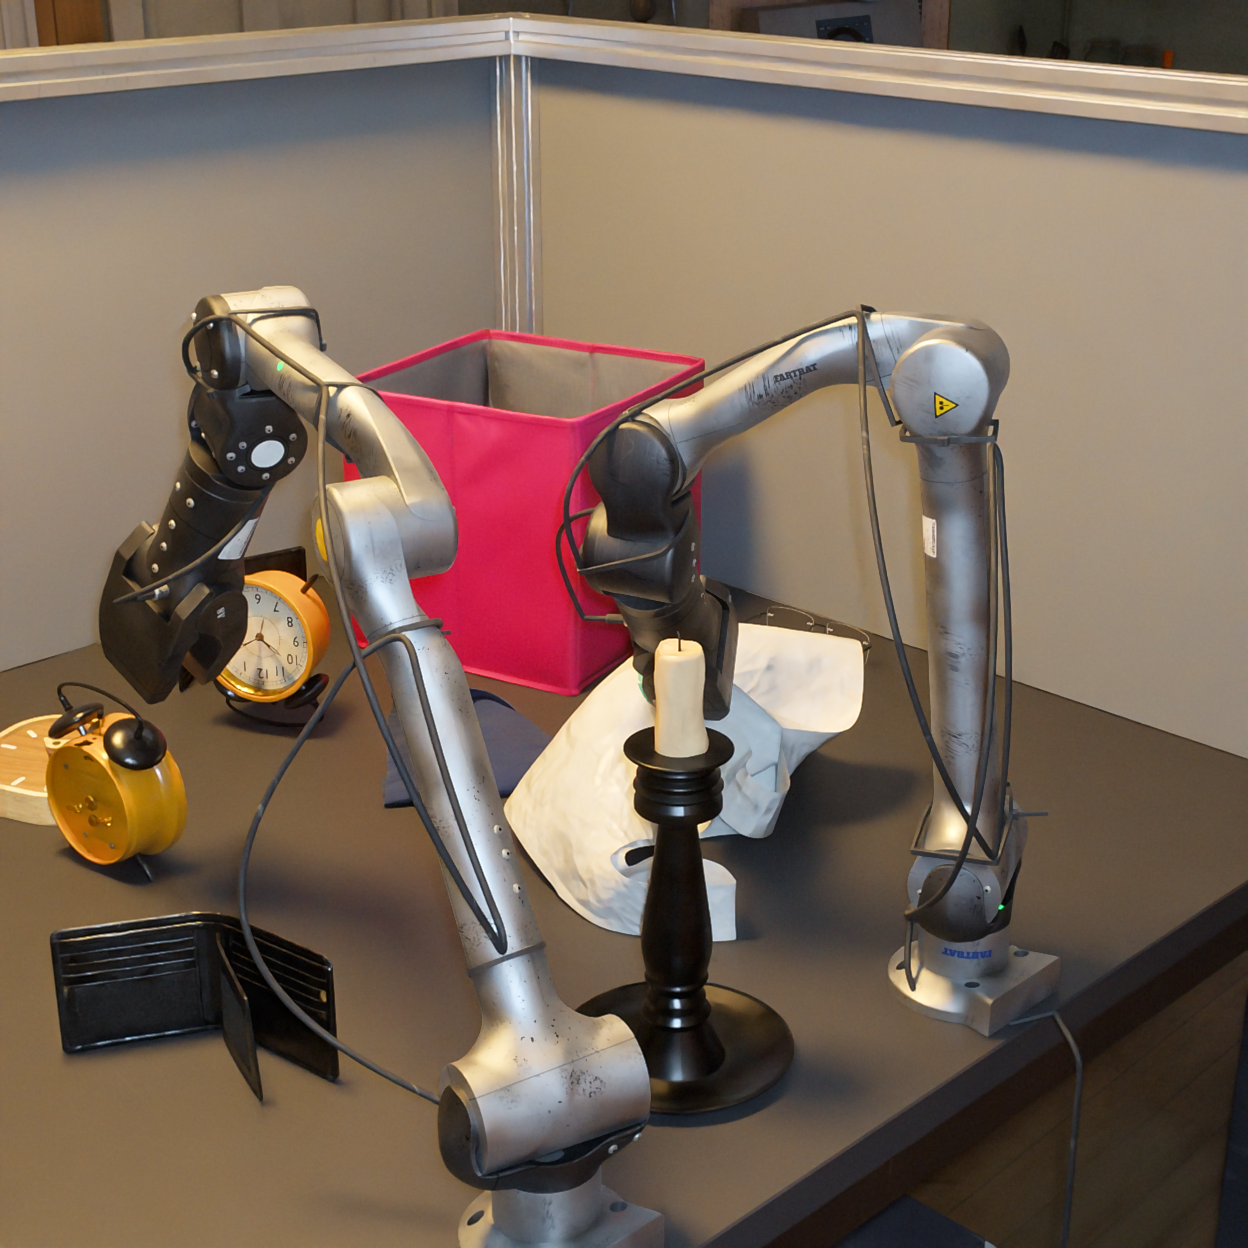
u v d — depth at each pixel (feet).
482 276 7.624
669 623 4.850
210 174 6.673
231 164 6.719
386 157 7.161
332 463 7.351
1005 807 4.731
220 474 4.640
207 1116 4.328
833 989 4.799
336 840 5.507
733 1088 4.403
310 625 5.950
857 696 5.577
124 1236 3.963
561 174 7.442
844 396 6.742
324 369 4.121
